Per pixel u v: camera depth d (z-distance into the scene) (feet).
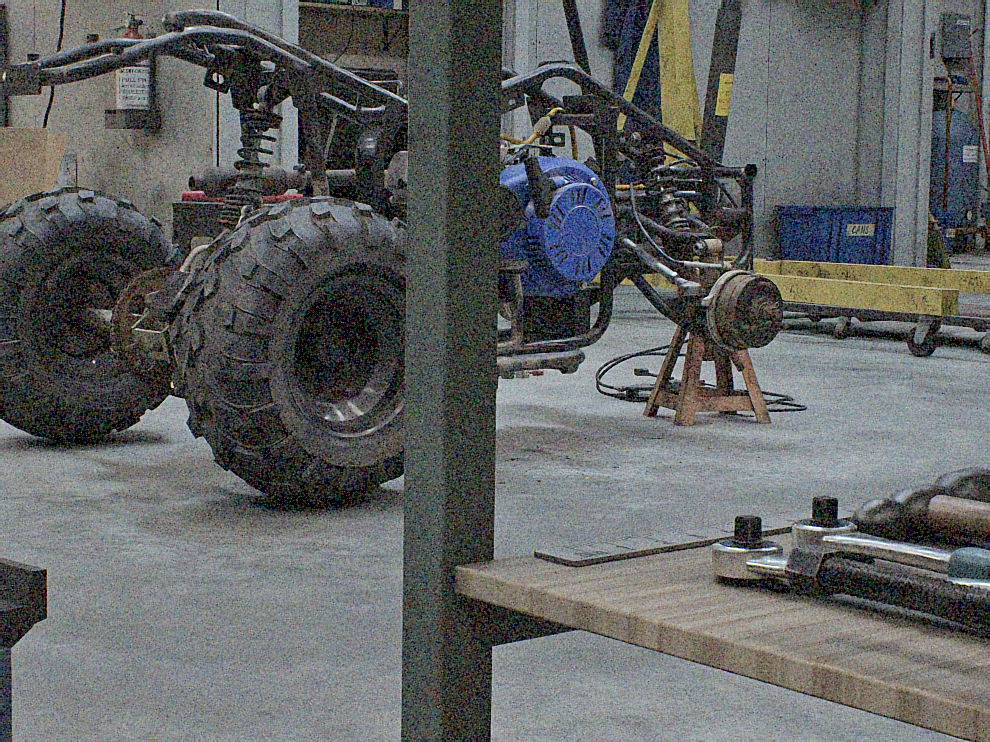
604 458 9.432
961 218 34.816
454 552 2.948
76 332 9.618
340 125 29.773
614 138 10.093
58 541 7.155
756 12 24.784
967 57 36.267
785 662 2.433
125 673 5.326
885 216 25.231
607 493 8.412
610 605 2.690
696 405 10.740
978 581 2.542
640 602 2.712
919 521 3.171
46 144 14.006
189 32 8.271
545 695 5.171
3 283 9.176
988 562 2.765
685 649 2.570
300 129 32.655
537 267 9.706
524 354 9.812
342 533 7.399
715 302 9.890
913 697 2.280
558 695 5.173
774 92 25.134
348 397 8.042
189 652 5.562
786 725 4.927
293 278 7.578
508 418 10.891
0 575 2.424
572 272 9.628
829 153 25.935
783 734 4.848
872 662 2.399
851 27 25.994
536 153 22.610
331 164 29.970
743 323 9.850
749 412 11.339
